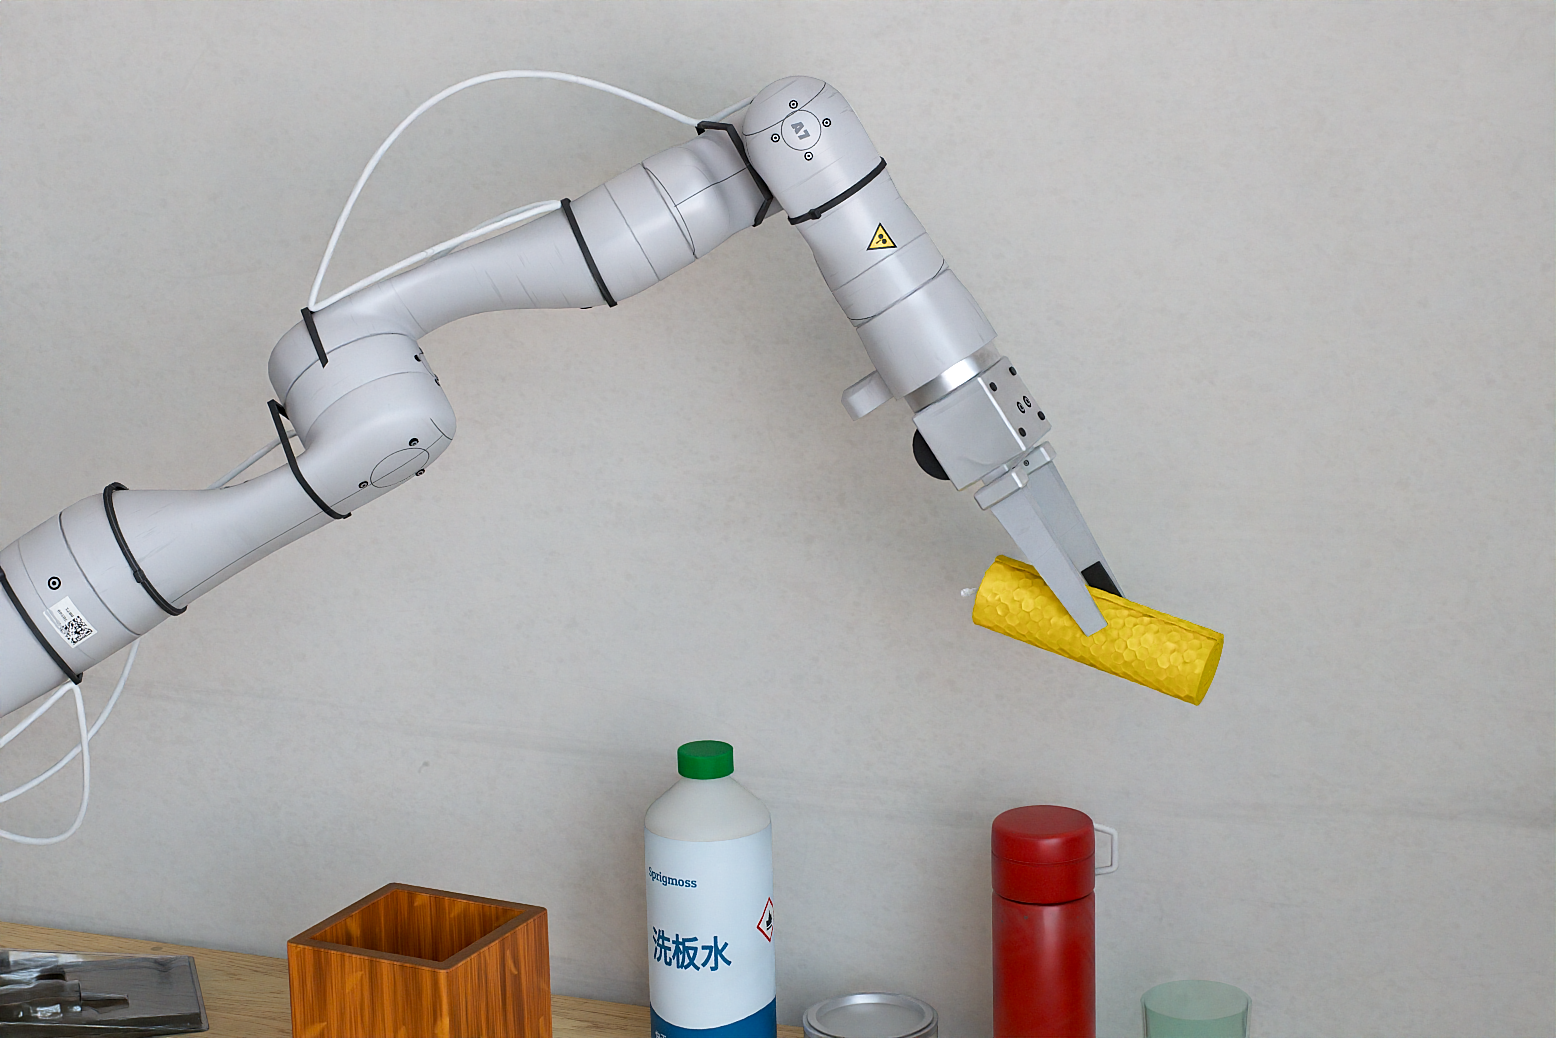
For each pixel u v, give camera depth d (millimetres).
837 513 2594
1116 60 2441
